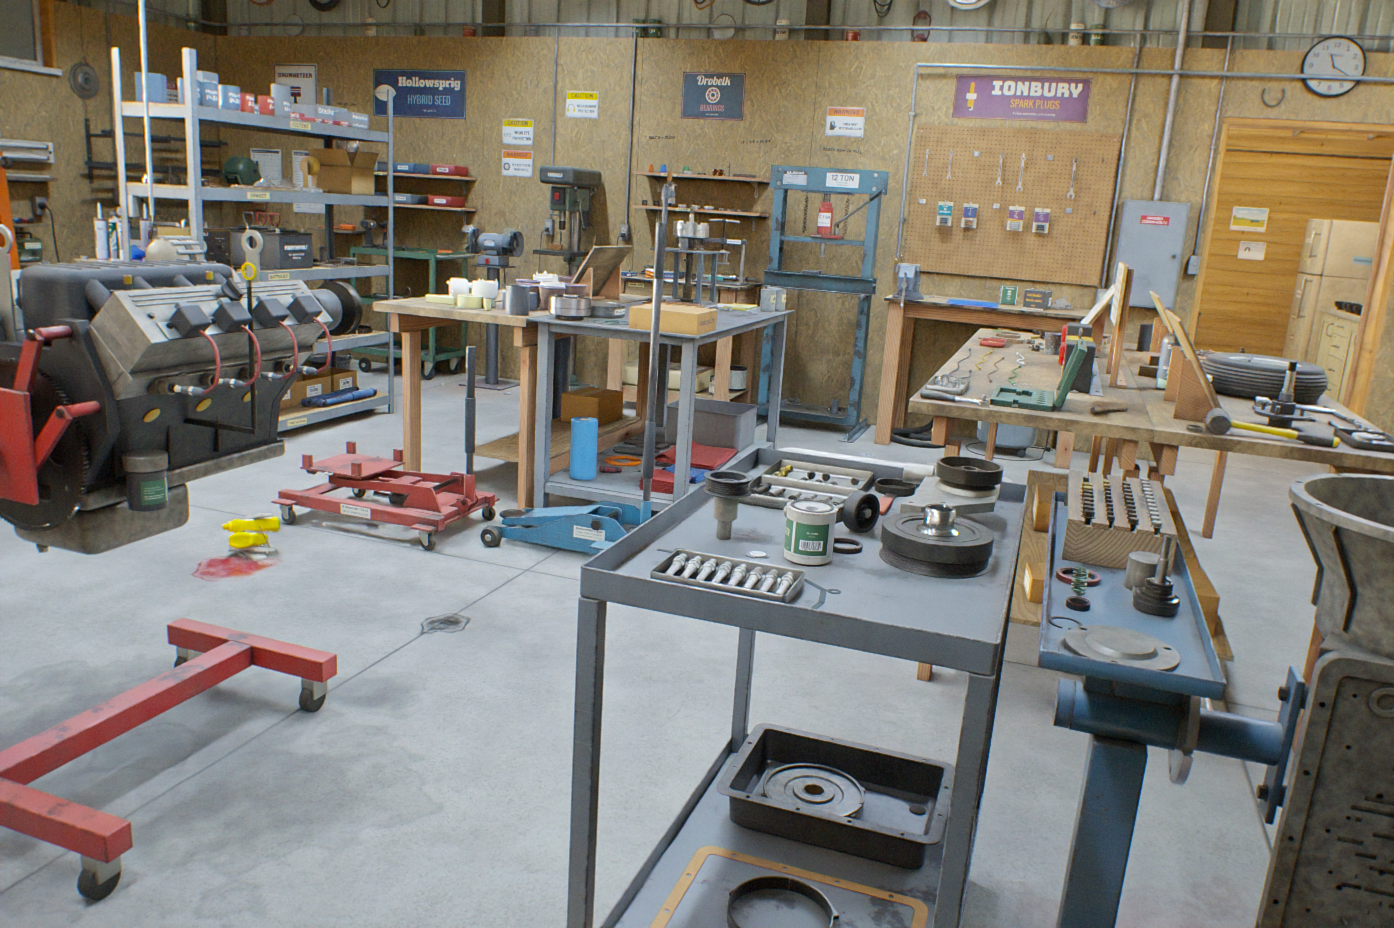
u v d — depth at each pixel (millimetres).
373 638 3178
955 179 6474
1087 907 1611
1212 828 2440
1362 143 9077
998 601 1499
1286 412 2853
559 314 4255
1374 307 5956
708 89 6888
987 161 6390
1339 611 1392
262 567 3697
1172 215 6039
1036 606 3206
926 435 6572
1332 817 1372
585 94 7177
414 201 7595
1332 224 8482
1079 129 6202
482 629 3300
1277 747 1478
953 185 6485
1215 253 9647
